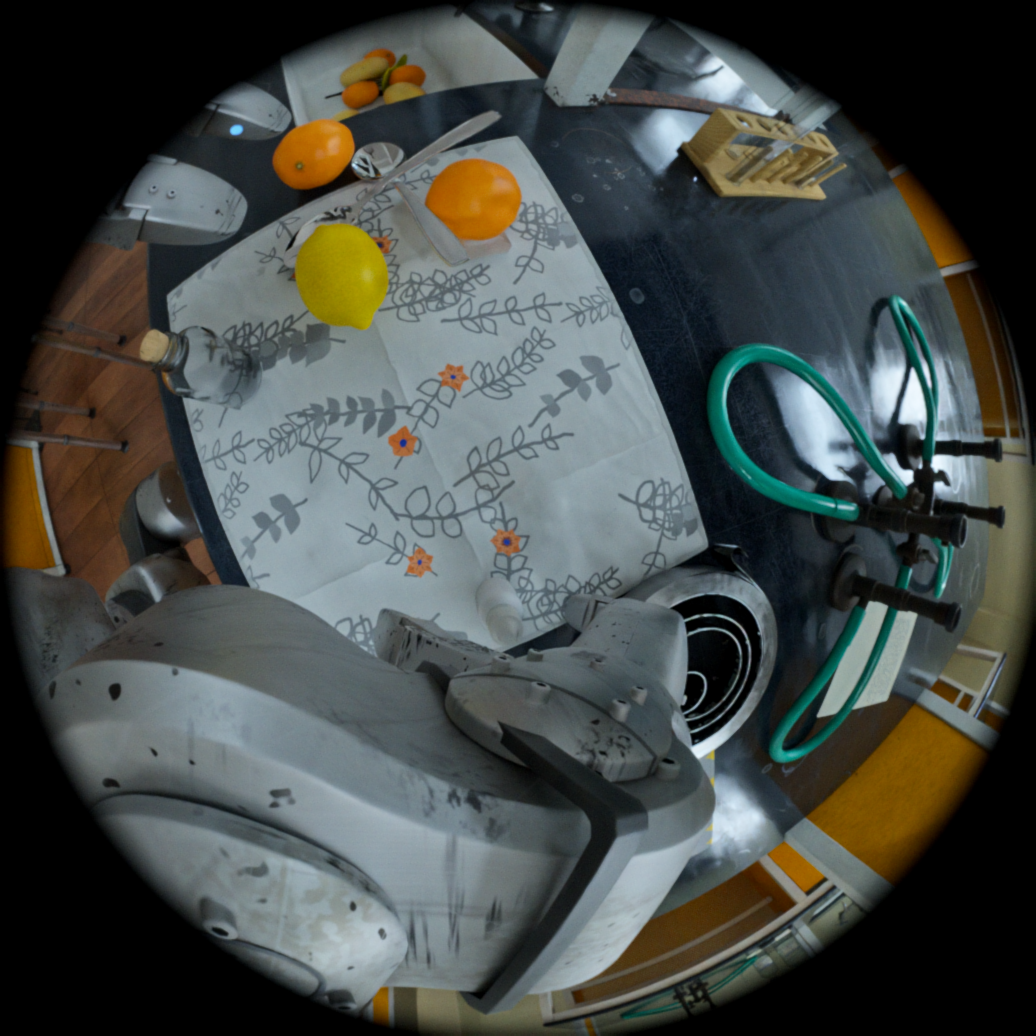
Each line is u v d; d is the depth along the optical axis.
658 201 0.240
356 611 0.243
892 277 0.294
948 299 0.333
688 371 0.260
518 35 0.186
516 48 0.200
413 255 0.220
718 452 0.270
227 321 0.203
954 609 0.171
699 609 0.266
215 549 0.222
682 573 0.256
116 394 0.801
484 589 0.232
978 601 0.445
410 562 0.245
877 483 0.310
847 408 0.237
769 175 0.241
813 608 0.308
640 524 0.265
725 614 0.288
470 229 0.194
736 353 0.248
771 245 0.259
